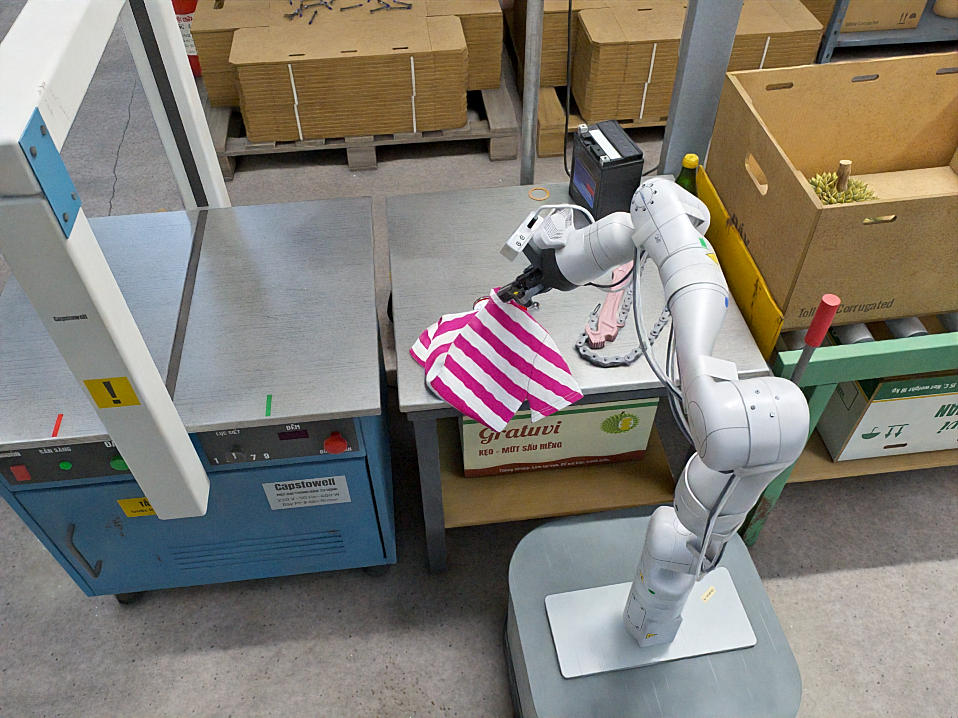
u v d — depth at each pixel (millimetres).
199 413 1263
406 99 2678
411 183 2802
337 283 1471
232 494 1429
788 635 1684
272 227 1585
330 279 1478
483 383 1276
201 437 1302
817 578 1772
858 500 1909
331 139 2780
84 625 1706
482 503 1661
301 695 1604
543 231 1062
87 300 935
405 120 2737
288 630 1697
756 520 1735
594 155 1490
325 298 1443
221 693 1608
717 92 1576
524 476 1707
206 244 1550
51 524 1431
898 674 1626
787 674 1332
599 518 1538
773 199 1315
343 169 2863
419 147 2958
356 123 2723
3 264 2517
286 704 1593
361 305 1430
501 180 2812
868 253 1254
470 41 2827
